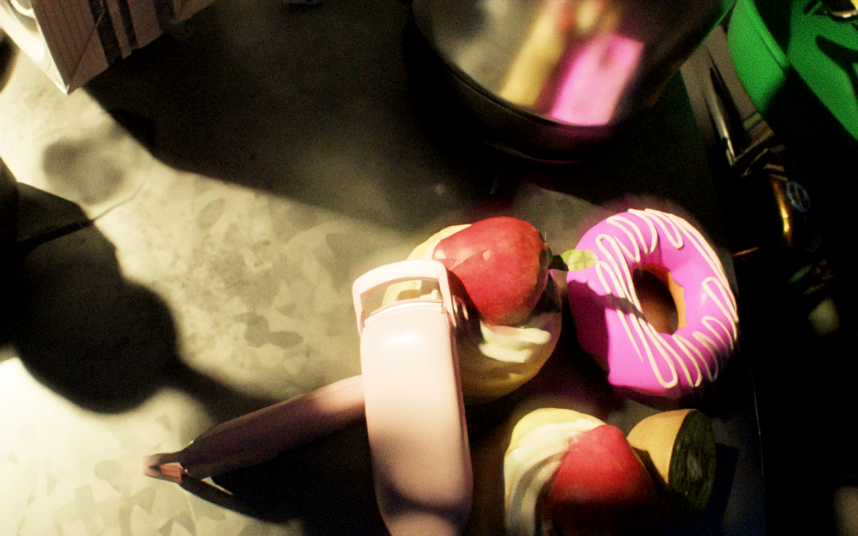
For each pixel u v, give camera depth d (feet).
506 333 0.645
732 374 0.893
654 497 0.549
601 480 0.543
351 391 0.614
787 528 3.844
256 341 0.724
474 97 0.809
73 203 0.733
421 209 0.877
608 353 0.754
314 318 0.759
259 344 0.724
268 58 0.942
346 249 0.815
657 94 0.821
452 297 0.612
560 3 0.604
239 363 0.706
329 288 0.783
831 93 1.629
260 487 0.646
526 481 0.575
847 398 3.026
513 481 0.580
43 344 0.640
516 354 0.646
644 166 1.053
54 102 0.798
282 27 0.985
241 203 0.805
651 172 1.051
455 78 0.805
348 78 0.962
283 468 0.663
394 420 0.571
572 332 0.848
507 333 0.646
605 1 0.582
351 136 0.906
